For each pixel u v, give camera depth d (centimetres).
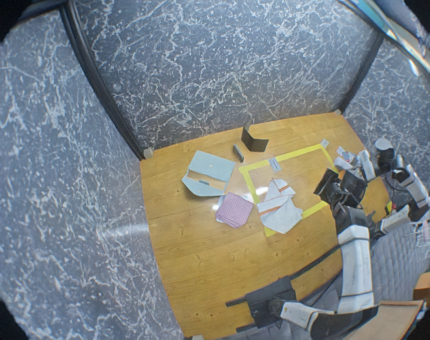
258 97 70.8
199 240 61.3
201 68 49.7
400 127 47.6
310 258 55.9
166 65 44.1
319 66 58.0
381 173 32.0
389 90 46.6
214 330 42.3
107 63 33.8
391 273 86.0
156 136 72.7
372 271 97.7
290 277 51.2
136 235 48.9
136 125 62.1
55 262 12.2
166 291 50.5
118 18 22.7
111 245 31.7
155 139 74.2
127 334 17.4
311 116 95.4
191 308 47.4
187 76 51.0
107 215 35.1
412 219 23.3
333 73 63.1
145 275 42.3
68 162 23.4
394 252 99.9
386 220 40.7
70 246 17.5
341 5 23.5
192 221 65.0
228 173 73.3
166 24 31.0
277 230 62.5
